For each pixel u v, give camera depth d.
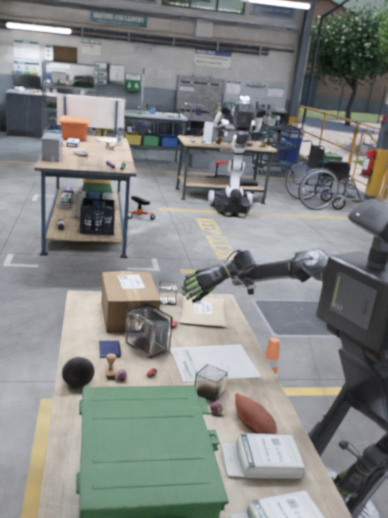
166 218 6.504
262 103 11.937
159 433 1.181
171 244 5.628
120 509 0.981
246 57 11.517
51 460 1.368
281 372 3.480
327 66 25.799
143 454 1.115
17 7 10.497
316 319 4.267
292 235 6.342
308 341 3.911
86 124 5.977
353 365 1.911
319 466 1.442
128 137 9.409
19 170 8.148
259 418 1.522
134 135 9.412
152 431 1.185
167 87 11.511
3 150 9.480
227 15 11.207
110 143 6.167
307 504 1.257
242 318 2.231
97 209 5.039
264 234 6.273
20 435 2.692
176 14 10.740
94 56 11.052
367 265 1.710
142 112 9.456
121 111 6.498
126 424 1.199
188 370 1.819
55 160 4.917
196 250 5.527
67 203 5.793
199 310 2.211
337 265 1.746
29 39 10.747
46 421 2.809
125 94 11.436
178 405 1.282
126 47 11.078
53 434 1.460
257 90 11.809
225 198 7.041
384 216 1.581
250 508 1.238
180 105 11.676
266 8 11.247
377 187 8.335
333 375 3.506
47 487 1.284
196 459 1.116
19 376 3.163
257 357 1.946
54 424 1.498
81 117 6.454
